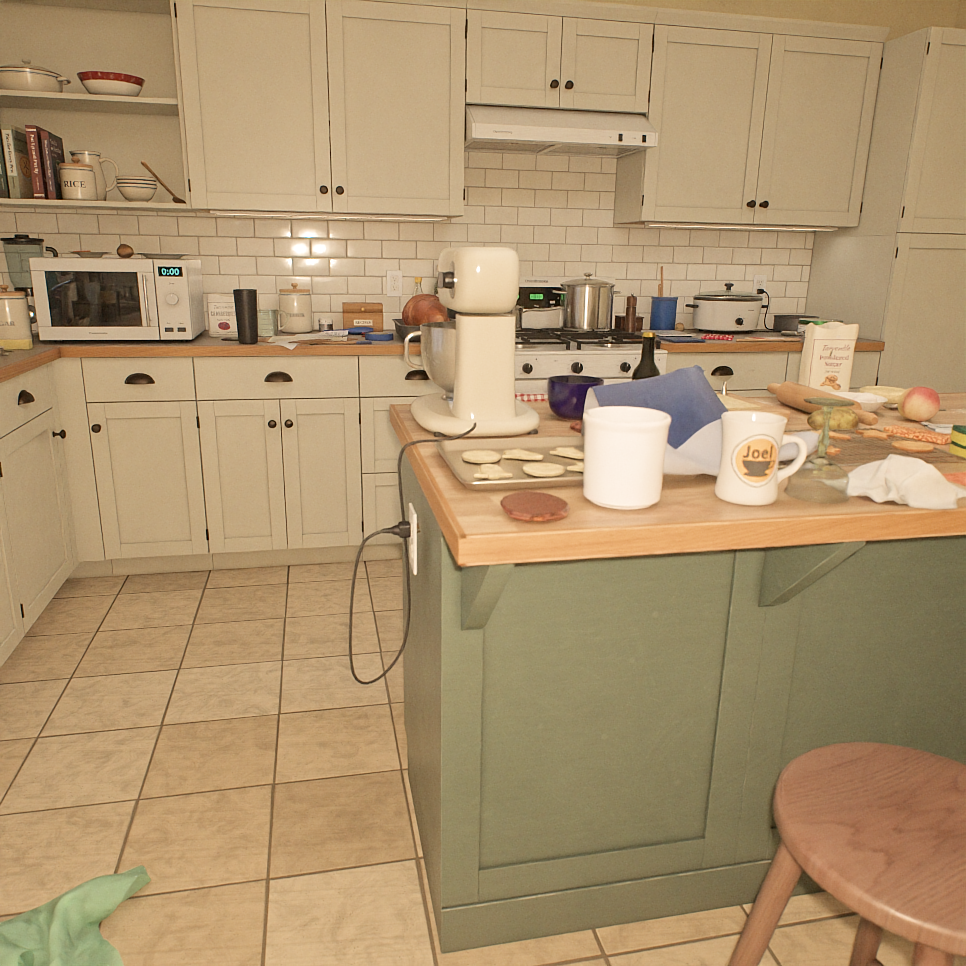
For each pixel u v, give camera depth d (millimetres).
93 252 2943
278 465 3066
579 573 1325
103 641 2616
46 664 2466
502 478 1228
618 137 3132
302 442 3069
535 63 3122
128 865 1667
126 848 1714
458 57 3051
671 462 1182
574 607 1341
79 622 2746
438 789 1412
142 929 1511
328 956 1461
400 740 2112
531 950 1481
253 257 3398
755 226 3546
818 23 3271
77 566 3098
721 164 3384
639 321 3715
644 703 1424
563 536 1002
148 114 3161
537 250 3639
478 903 1457
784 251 3888
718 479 1149
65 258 2801
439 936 1479
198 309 3126
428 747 1531
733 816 1529
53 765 1985
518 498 1078
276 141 3008
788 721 1504
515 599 1314
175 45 2867
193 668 2456
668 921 1550
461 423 1487
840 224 3562
